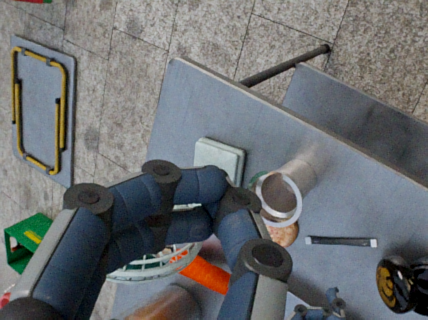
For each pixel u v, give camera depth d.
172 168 0.175
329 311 0.540
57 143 2.124
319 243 0.662
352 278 0.657
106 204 0.147
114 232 0.169
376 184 0.592
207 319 0.861
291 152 0.647
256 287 0.143
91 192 0.149
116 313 1.030
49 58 1.970
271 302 0.140
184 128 0.740
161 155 0.787
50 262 0.119
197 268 0.755
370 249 0.626
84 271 0.126
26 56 2.082
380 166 0.582
